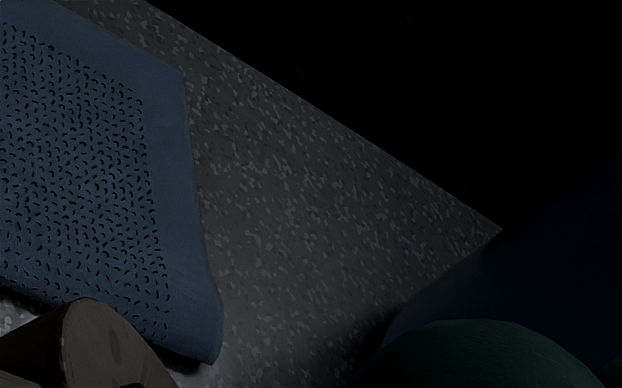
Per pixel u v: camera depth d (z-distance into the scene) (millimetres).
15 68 550
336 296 636
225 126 642
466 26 2281
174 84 611
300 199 654
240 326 580
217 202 610
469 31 2291
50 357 88
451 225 739
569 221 542
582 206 541
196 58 654
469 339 101
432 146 1797
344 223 669
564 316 512
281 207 641
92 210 538
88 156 553
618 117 2455
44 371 88
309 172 670
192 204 578
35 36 566
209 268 565
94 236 532
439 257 714
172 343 536
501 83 2395
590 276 510
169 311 536
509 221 2676
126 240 543
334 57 1935
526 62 2354
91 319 94
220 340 547
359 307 644
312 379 595
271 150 658
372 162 715
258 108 668
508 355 99
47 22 574
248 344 578
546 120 2465
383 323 651
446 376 98
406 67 1870
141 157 573
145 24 640
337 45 1916
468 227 751
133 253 541
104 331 96
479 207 2644
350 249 662
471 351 100
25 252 505
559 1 2178
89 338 93
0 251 499
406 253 694
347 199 681
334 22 1879
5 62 548
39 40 566
